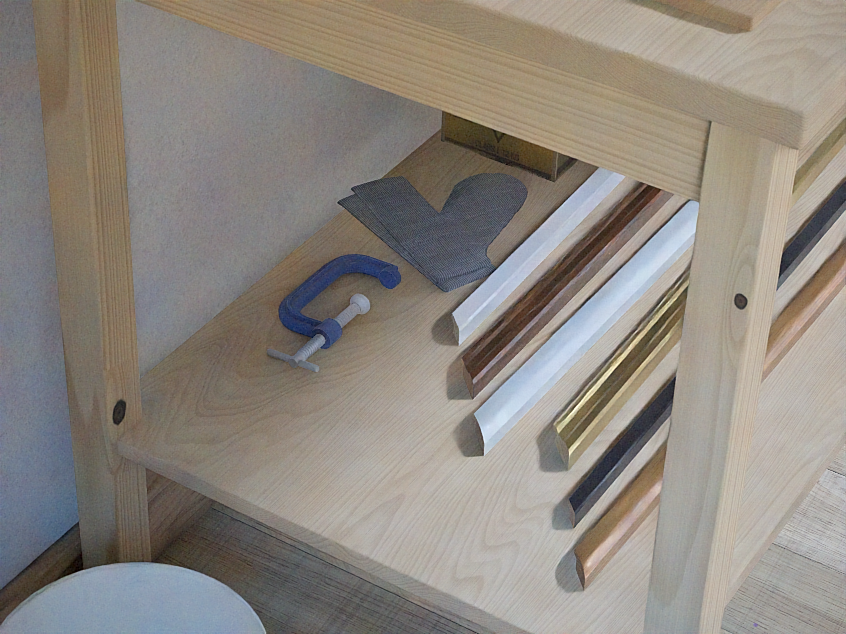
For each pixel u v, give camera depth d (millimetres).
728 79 1392
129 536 2085
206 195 2165
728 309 1504
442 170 2386
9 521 2061
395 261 2244
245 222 2252
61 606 1876
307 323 2122
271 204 2287
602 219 2291
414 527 1917
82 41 1735
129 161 2023
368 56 1588
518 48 1461
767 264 1491
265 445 2001
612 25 1445
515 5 1463
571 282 2188
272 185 2274
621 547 1905
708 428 1572
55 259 1896
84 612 1895
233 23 1647
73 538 2158
